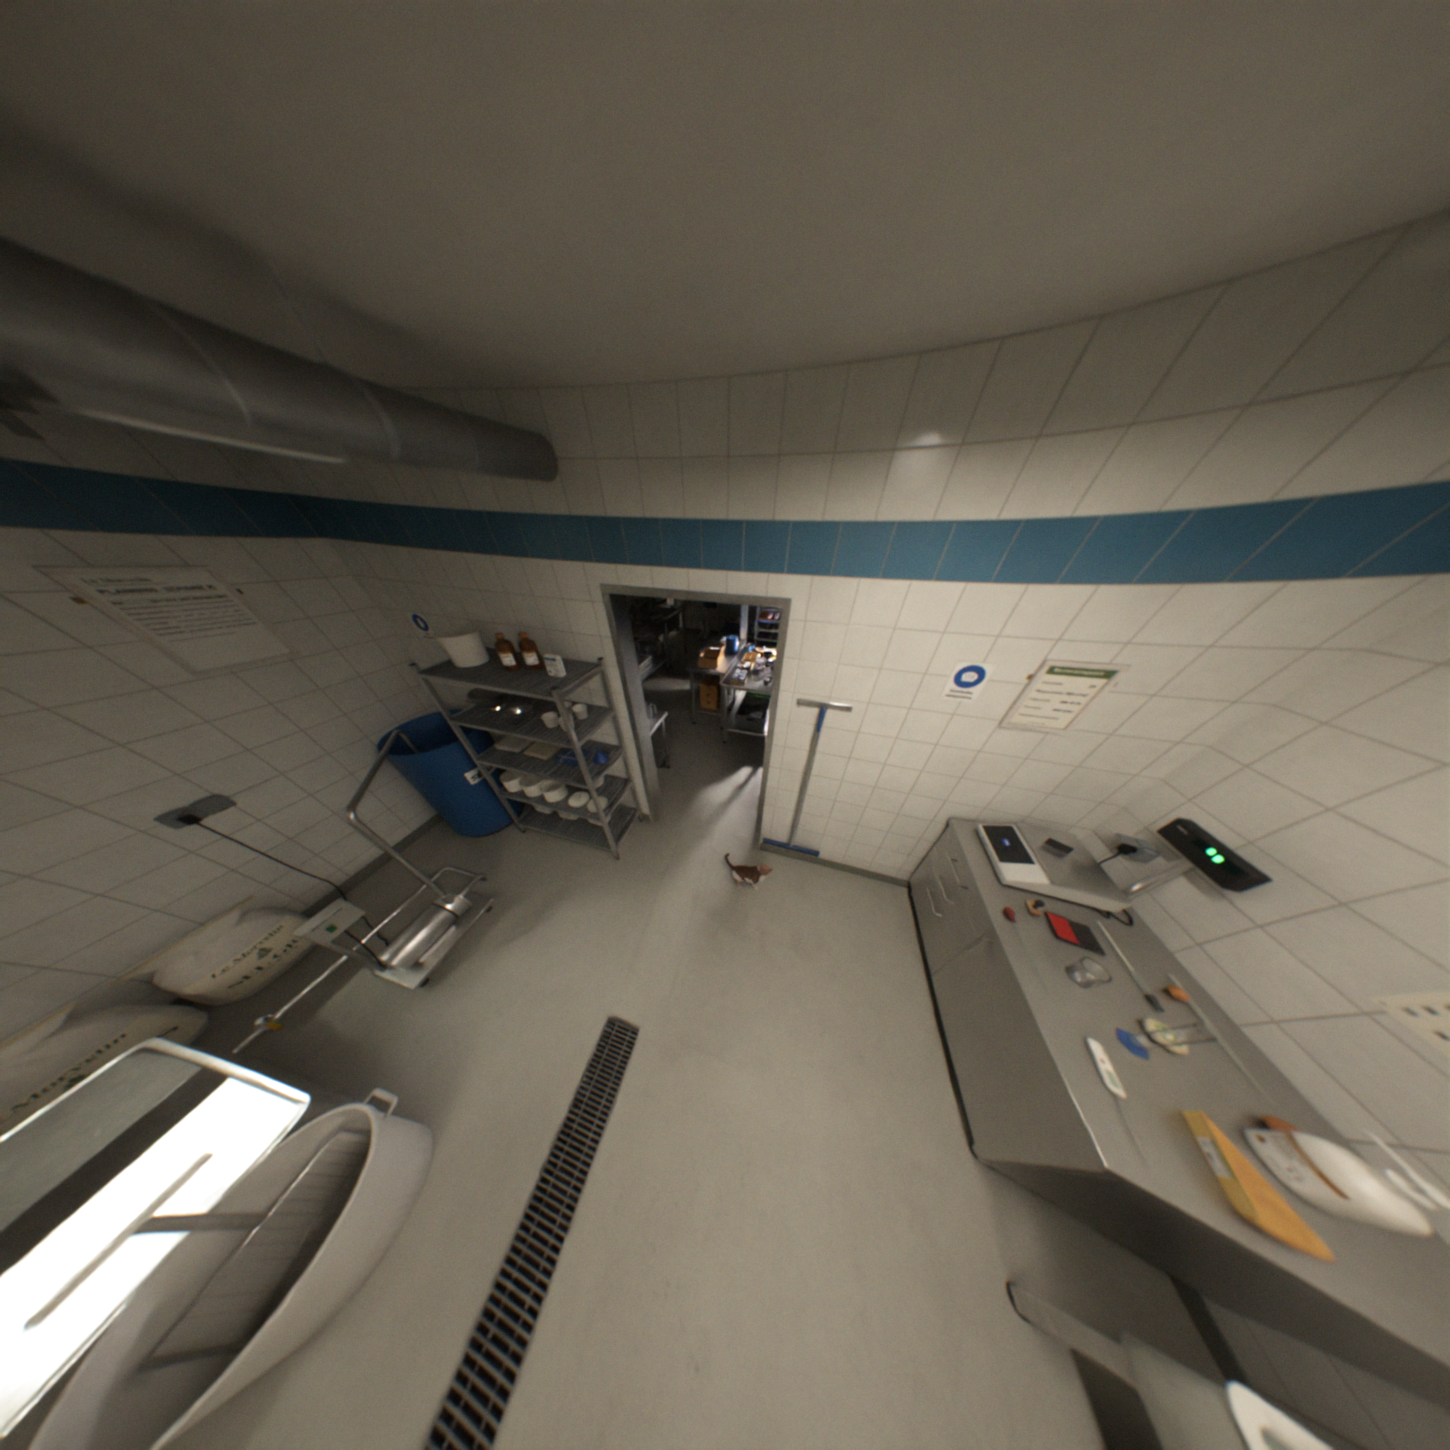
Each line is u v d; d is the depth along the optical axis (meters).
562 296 0.729
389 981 1.966
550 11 0.368
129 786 1.658
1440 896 0.969
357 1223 1.193
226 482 1.743
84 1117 1.517
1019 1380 1.215
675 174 0.481
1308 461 0.942
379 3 0.385
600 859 2.591
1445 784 0.983
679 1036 1.745
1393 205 0.734
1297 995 1.117
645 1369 1.191
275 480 1.858
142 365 0.638
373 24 0.398
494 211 0.556
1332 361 0.869
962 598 1.268
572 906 2.290
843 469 1.145
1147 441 0.964
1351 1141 1.051
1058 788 1.625
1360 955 1.041
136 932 1.765
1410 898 0.995
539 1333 1.232
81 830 1.604
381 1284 1.314
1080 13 0.387
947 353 0.956
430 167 0.511
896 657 1.465
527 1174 1.439
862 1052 1.709
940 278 0.680
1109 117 0.470
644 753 2.421
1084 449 0.992
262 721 1.919
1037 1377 1.221
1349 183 0.656
